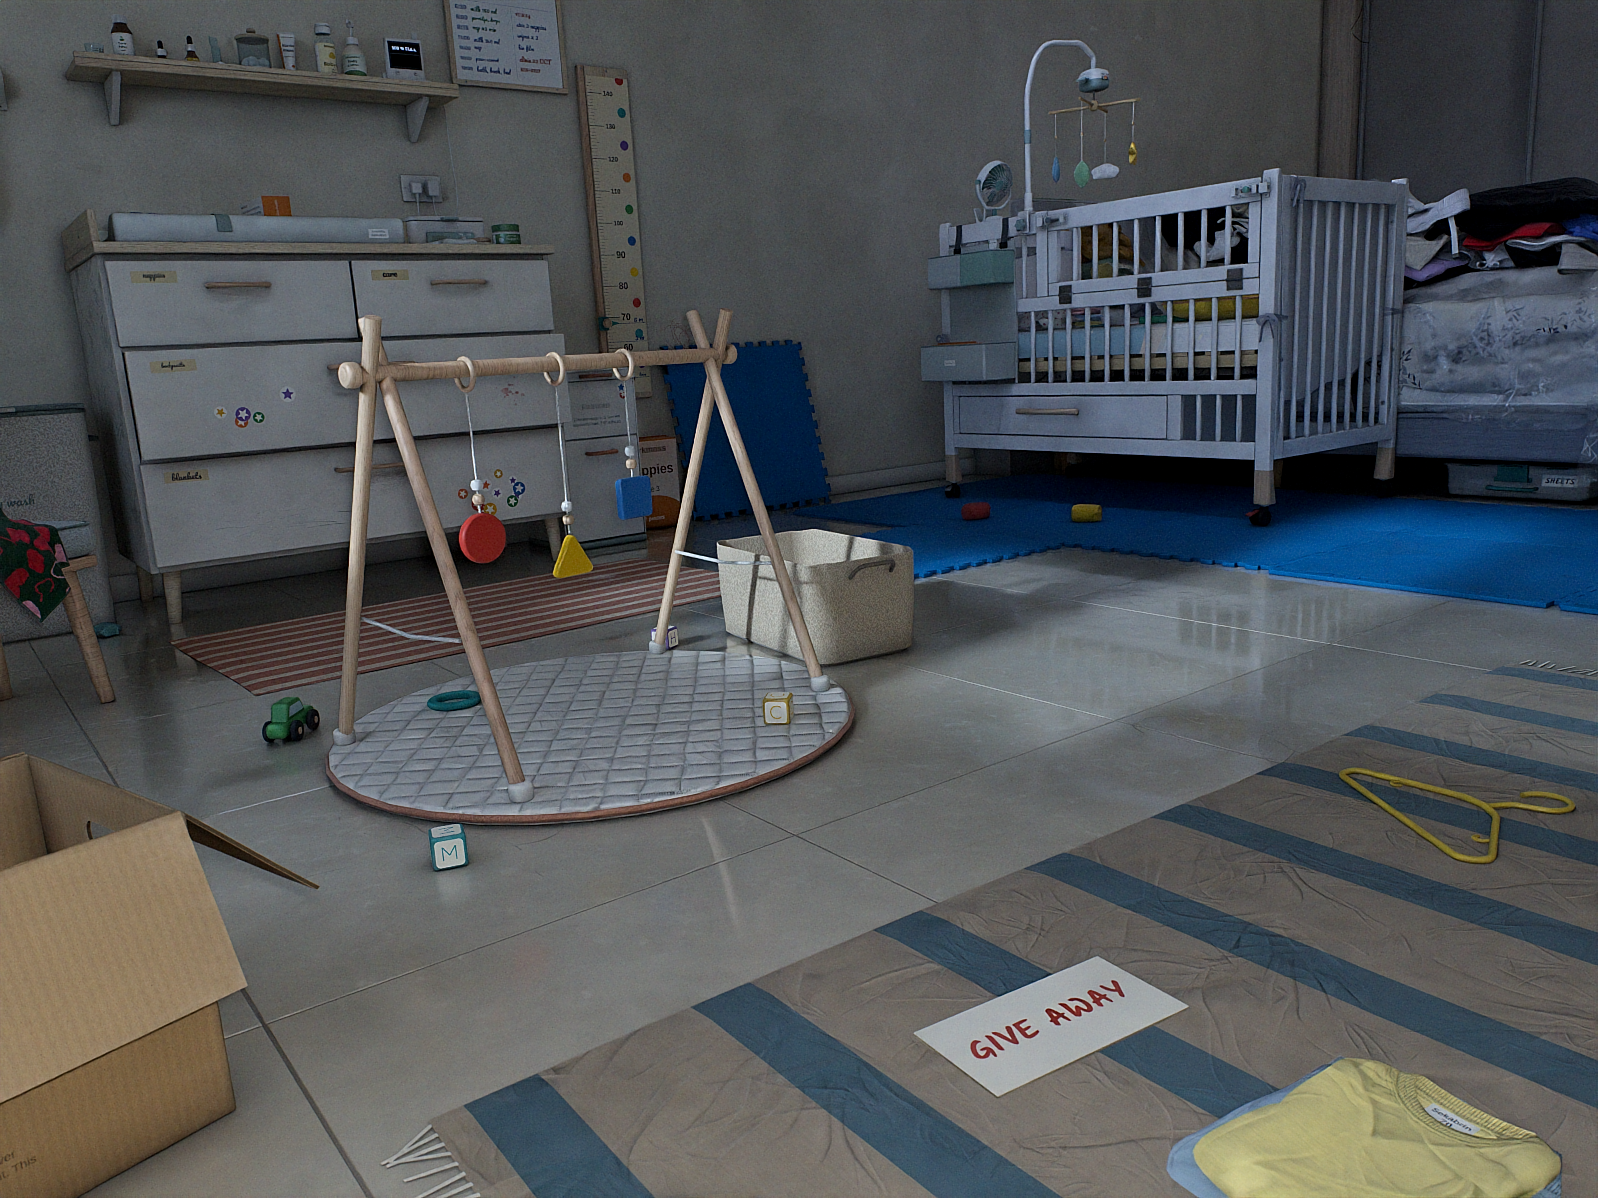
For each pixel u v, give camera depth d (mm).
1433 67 5874
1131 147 3854
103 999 803
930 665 2111
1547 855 1234
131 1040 806
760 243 4270
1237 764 1553
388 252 2983
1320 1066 892
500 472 3253
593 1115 898
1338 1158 751
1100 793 1482
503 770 1623
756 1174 825
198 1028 906
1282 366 3228
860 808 1477
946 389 4186
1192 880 1224
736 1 4076
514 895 1290
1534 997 983
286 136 3282
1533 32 5510
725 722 1779
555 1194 815
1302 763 1533
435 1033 1030
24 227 2951
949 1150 838
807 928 1179
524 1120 897
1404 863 1235
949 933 1143
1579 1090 864
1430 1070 896
